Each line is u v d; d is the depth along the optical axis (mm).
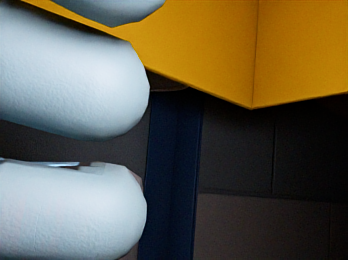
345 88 145
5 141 232
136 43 129
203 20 157
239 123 432
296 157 545
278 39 176
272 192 488
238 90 175
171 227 317
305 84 160
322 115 621
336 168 666
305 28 164
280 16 177
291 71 167
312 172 587
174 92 329
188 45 149
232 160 420
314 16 161
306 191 568
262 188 469
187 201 305
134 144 310
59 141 259
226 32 169
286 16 174
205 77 157
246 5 182
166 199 319
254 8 187
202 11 157
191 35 151
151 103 325
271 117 490
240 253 428
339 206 674
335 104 571
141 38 131
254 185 455
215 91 162
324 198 622
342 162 690
